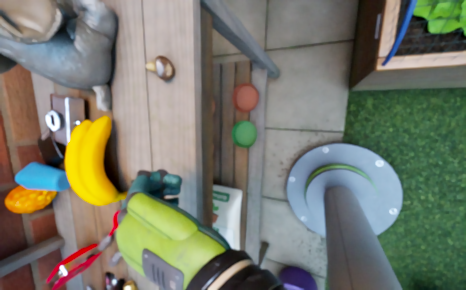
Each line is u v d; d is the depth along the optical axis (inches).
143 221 5.56
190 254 4.89
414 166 34.49
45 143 19.22
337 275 16.75
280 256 48.32
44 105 20.11
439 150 32.76
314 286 42.81
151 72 13.43
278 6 39.54
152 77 13.47
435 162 33.22
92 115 16.99
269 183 46.46
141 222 5.65
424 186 34.35
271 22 40.58
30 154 21.18
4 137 19.30
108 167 17.21
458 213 33.02
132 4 13.18
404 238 36.84
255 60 29.13
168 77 12.15
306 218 42.08
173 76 12.71
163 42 12.61
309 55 38.61
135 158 15.53
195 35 11.86
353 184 33.94
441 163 32.92
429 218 34.78
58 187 18.44
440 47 19.51
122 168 16.42
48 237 23.31
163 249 5.18
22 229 21.12
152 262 5.28
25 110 20.51
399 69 19.33
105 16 12.68
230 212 38.01
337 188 34.07
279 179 45.27
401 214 36.43
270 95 43.06
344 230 21.75
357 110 36.73
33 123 21.18
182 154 13.44
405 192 35.64
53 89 18.92
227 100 37.92
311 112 40.11
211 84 17.01
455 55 17.18
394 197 34.81
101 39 12.81
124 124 15.44
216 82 38.30
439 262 35.18
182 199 14.11
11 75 19.37
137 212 5.62
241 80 36.09
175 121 13.24
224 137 39.51
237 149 38.71
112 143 16.45
